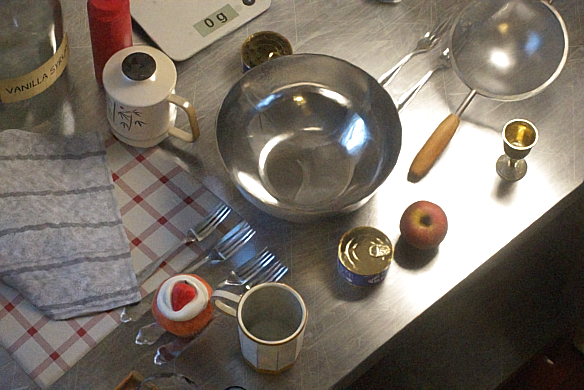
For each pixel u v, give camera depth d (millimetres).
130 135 2143
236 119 2150
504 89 2232
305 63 2155
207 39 2245
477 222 2139
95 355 2034
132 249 2106
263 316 2041
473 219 2141
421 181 2167
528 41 2280
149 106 2085
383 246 2077
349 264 2066
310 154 2178
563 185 2170
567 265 2891
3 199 2088
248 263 2095
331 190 2152
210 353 2040
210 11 2268
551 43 2279
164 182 2154
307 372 2031
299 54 2144
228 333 2053
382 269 2064
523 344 2832
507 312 2861
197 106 2214
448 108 2223
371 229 2091
